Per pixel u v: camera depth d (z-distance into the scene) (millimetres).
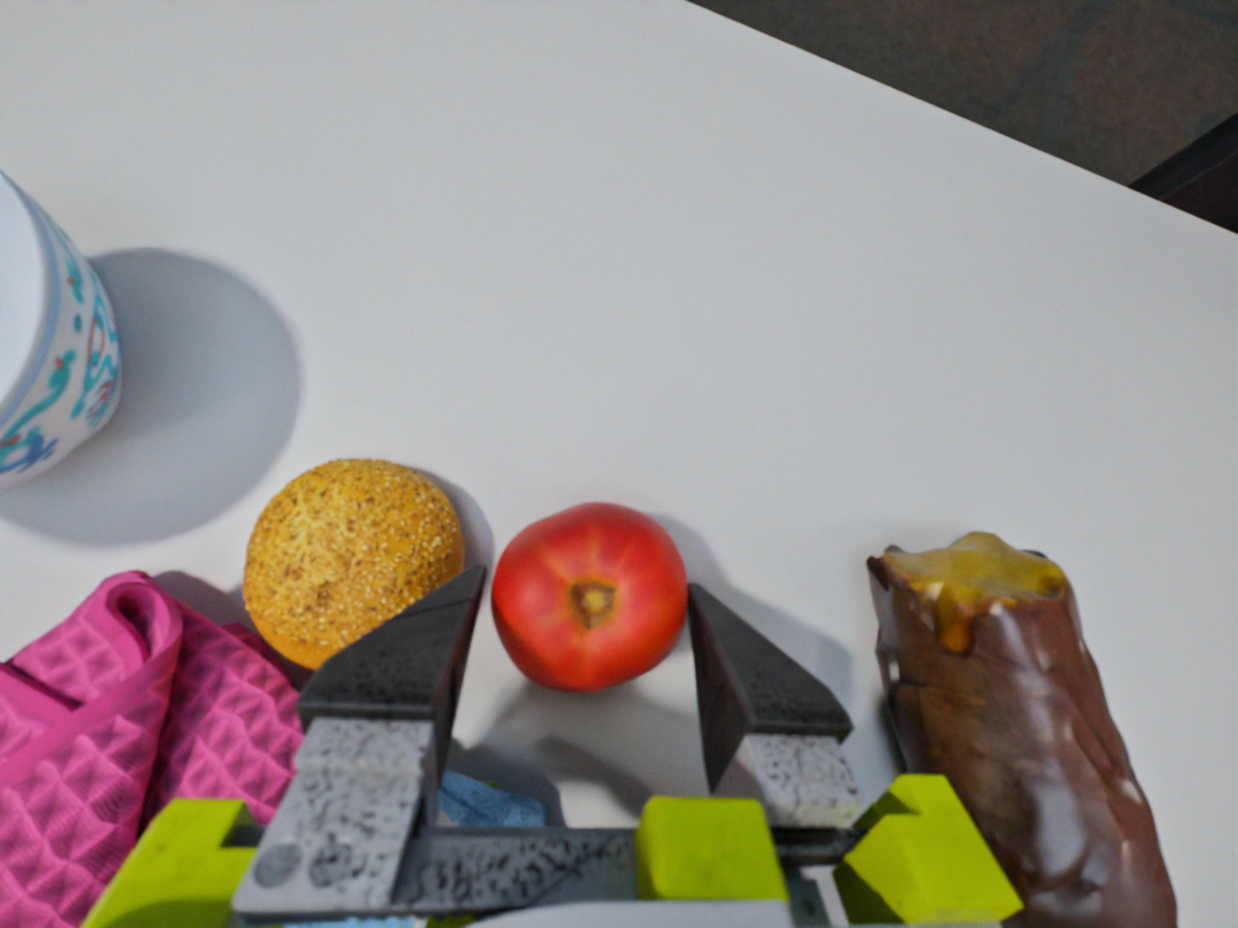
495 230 209
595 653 134
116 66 202
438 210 208
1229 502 229
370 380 193
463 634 118
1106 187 252
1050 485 220
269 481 182
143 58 204
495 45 224
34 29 201
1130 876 135
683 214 221
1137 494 224
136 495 176
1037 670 146
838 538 204
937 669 162
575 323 207
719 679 124
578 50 229
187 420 183
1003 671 149
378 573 149
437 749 102
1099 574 215
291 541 147
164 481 178
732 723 113
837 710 111
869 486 210
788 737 107
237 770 135
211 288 192
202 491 179
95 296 144
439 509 168
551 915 70
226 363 188
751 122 234
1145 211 253
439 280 203
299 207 201
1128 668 210
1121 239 248
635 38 234
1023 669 147
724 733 117
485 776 174
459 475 191
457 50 222
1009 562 168
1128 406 232
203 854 83
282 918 76
